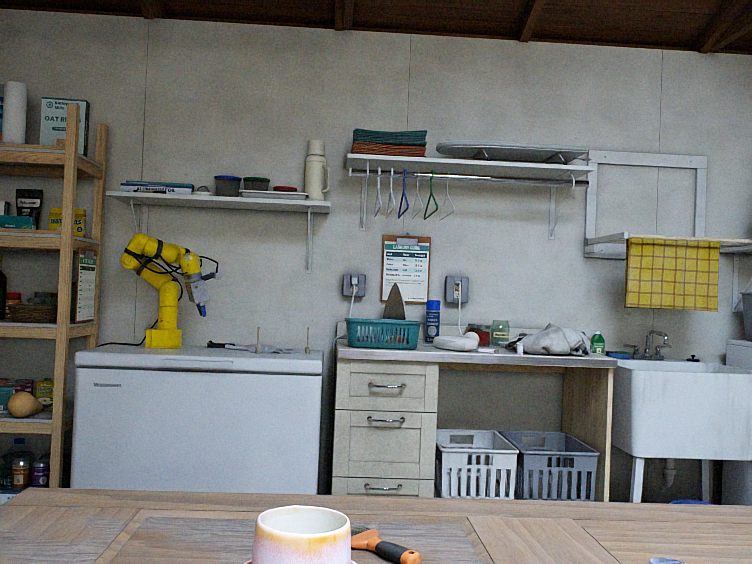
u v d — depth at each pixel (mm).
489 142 3148
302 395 2802
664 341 3209
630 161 3473
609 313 3475
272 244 3388
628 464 3471
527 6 3340
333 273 3402
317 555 880
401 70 3433
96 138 3287
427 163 3173
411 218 3344
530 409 3447
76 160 2944
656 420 2851
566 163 3191
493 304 3444
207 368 2781
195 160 3372
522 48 3468
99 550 1047
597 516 1312
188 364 2741
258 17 3475
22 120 2991
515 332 3414
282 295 3387
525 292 3453
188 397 2777
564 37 3566
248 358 2794
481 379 3436
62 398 2904
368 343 2855
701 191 3491
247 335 3375
